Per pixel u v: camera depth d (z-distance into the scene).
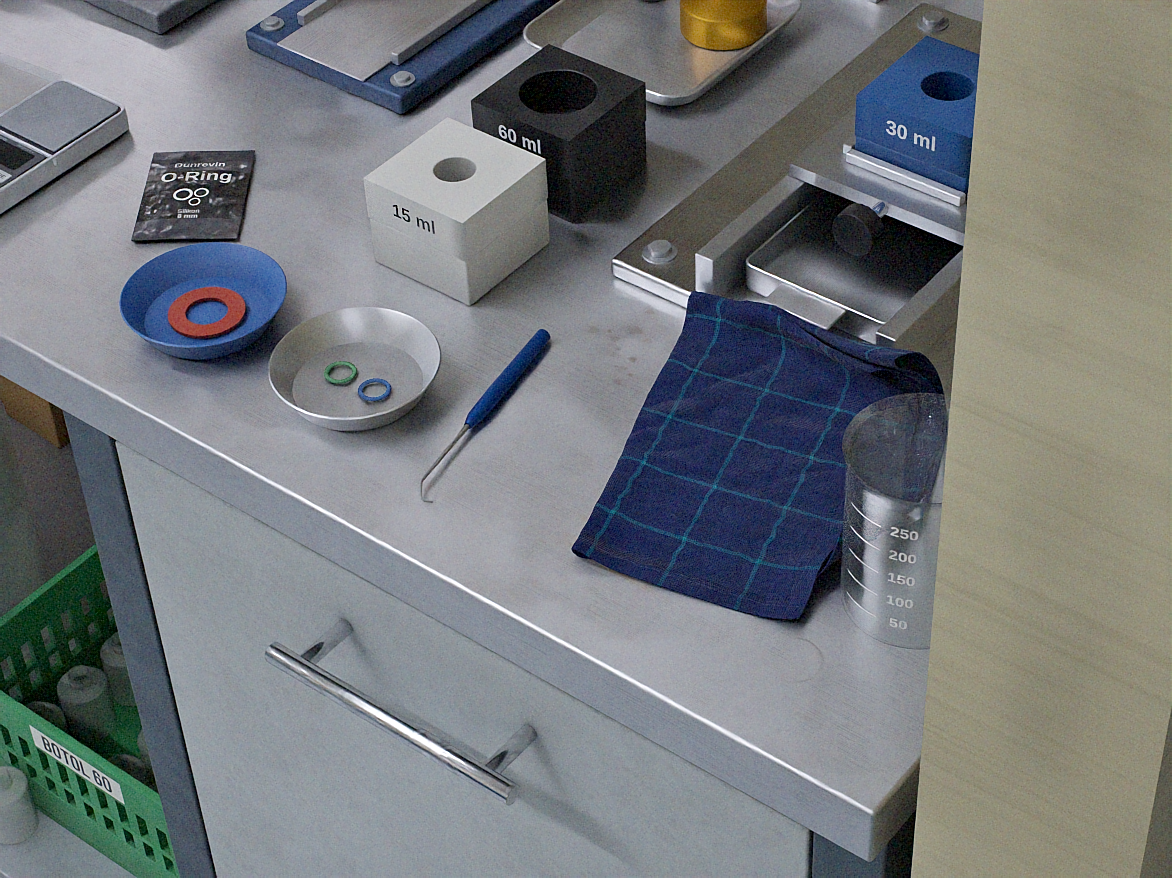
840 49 1.457
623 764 1.184
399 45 1.451
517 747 1.212
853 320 1.226
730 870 1.176
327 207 1.357
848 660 1.083
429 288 1.298
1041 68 0.732
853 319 1.226
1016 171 0.762
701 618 1.107
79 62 1.479
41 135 1.393
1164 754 0.879
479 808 1.307
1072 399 0.804
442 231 1.261
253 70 1.465
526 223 1.296
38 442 2.257
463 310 1.283
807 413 1.203
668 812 1.183
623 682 1.083
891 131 1.261
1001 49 0.738
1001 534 0.865
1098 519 0.828
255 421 1.222
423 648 1.246
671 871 1.214
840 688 1.071
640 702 1.084
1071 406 0.806
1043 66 0.732
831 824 1.041
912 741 1.046
